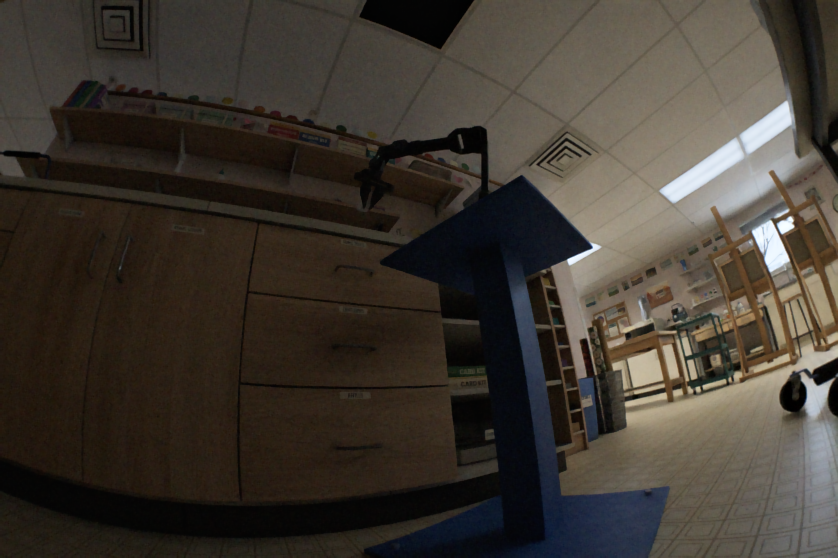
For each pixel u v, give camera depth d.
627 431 1.685
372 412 0.812
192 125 1.290
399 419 0.839
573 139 2.488
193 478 0.529
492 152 2.640
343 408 0.780
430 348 0.981
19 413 0.327
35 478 0.317
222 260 0.771
